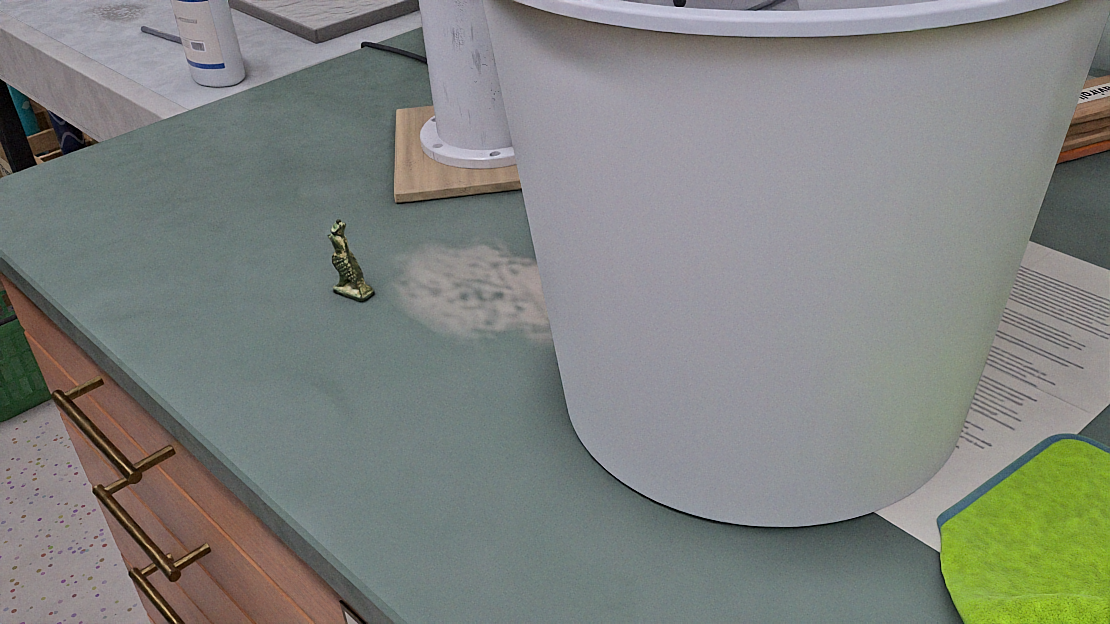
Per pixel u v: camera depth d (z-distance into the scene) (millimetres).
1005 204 433
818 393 470
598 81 405
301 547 568
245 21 1398
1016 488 542
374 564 534
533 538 541
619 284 468
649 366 489
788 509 522
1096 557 501
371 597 519
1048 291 689
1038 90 399
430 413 630
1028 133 412
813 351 453
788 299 435
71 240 841
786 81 372
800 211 406
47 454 2085
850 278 428
